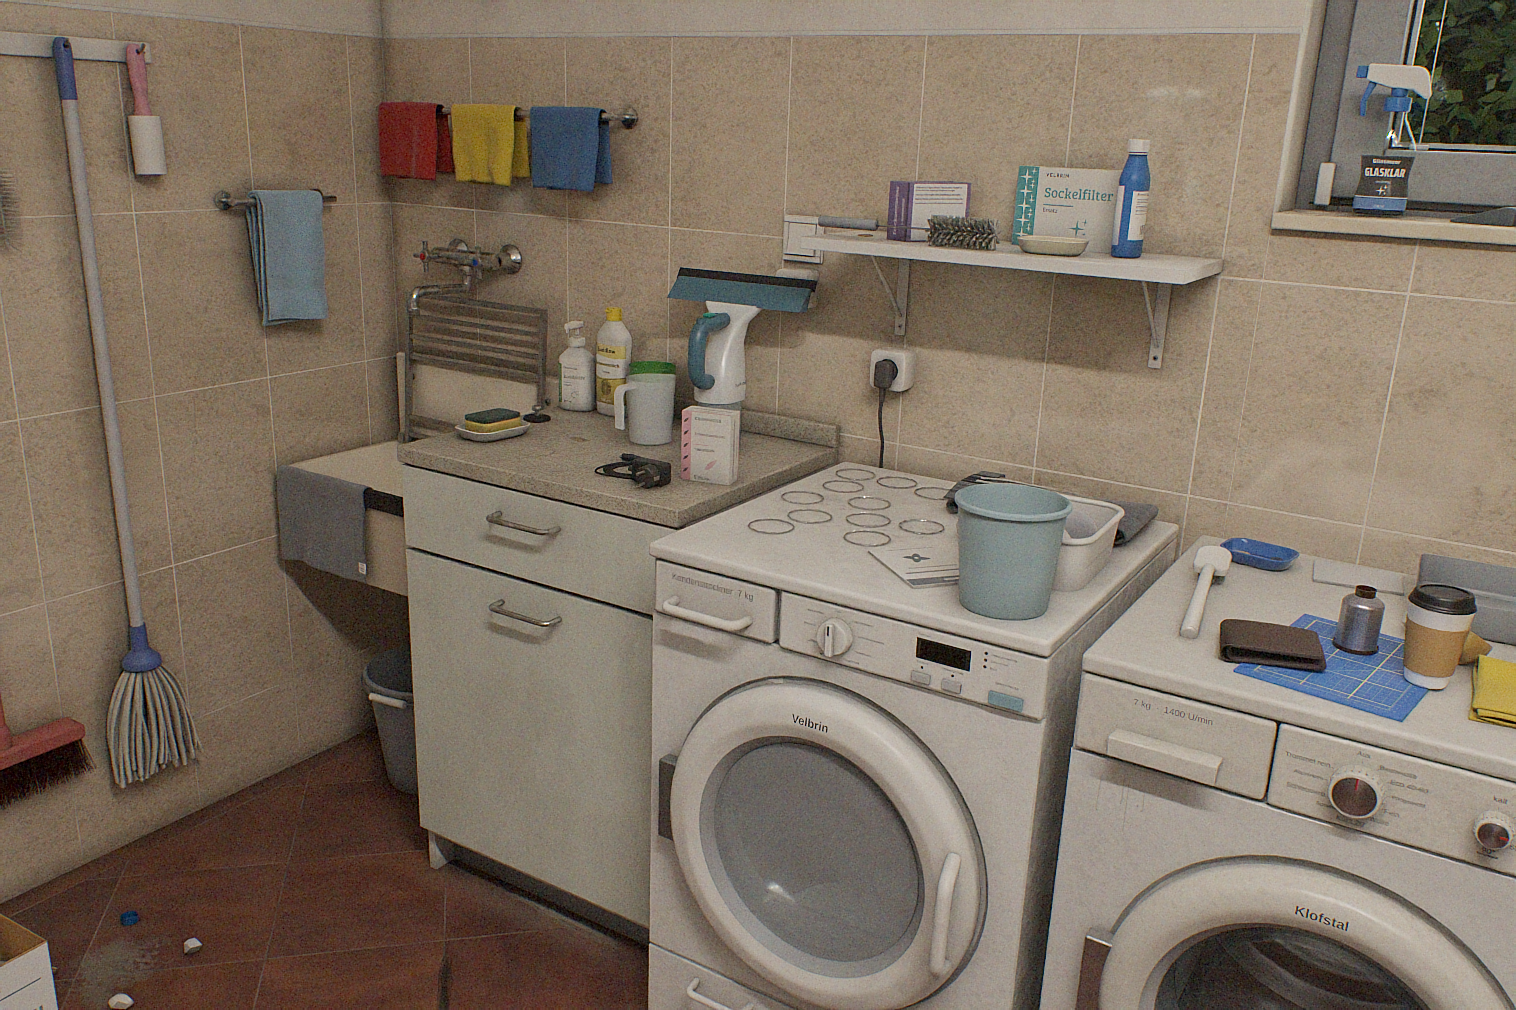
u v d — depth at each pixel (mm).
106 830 2458
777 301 2172
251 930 2250
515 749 2207
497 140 2425
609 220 2445
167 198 2317
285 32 2458
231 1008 2054
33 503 2213
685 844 1829
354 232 2689
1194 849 1425
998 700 1531
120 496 2297
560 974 2164
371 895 2362
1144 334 1941
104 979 2110
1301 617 1559
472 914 2317
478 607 2172
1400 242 1724
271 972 2142
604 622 2018
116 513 2307
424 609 2250
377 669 2770
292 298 2507
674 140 2321
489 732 2234
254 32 2402
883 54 2062
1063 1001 1567
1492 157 1755
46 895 2327
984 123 1999
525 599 2104
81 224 2152
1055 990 1570
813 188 2190
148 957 2169
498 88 2516
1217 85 1802
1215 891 1378
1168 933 1415
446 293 2562
